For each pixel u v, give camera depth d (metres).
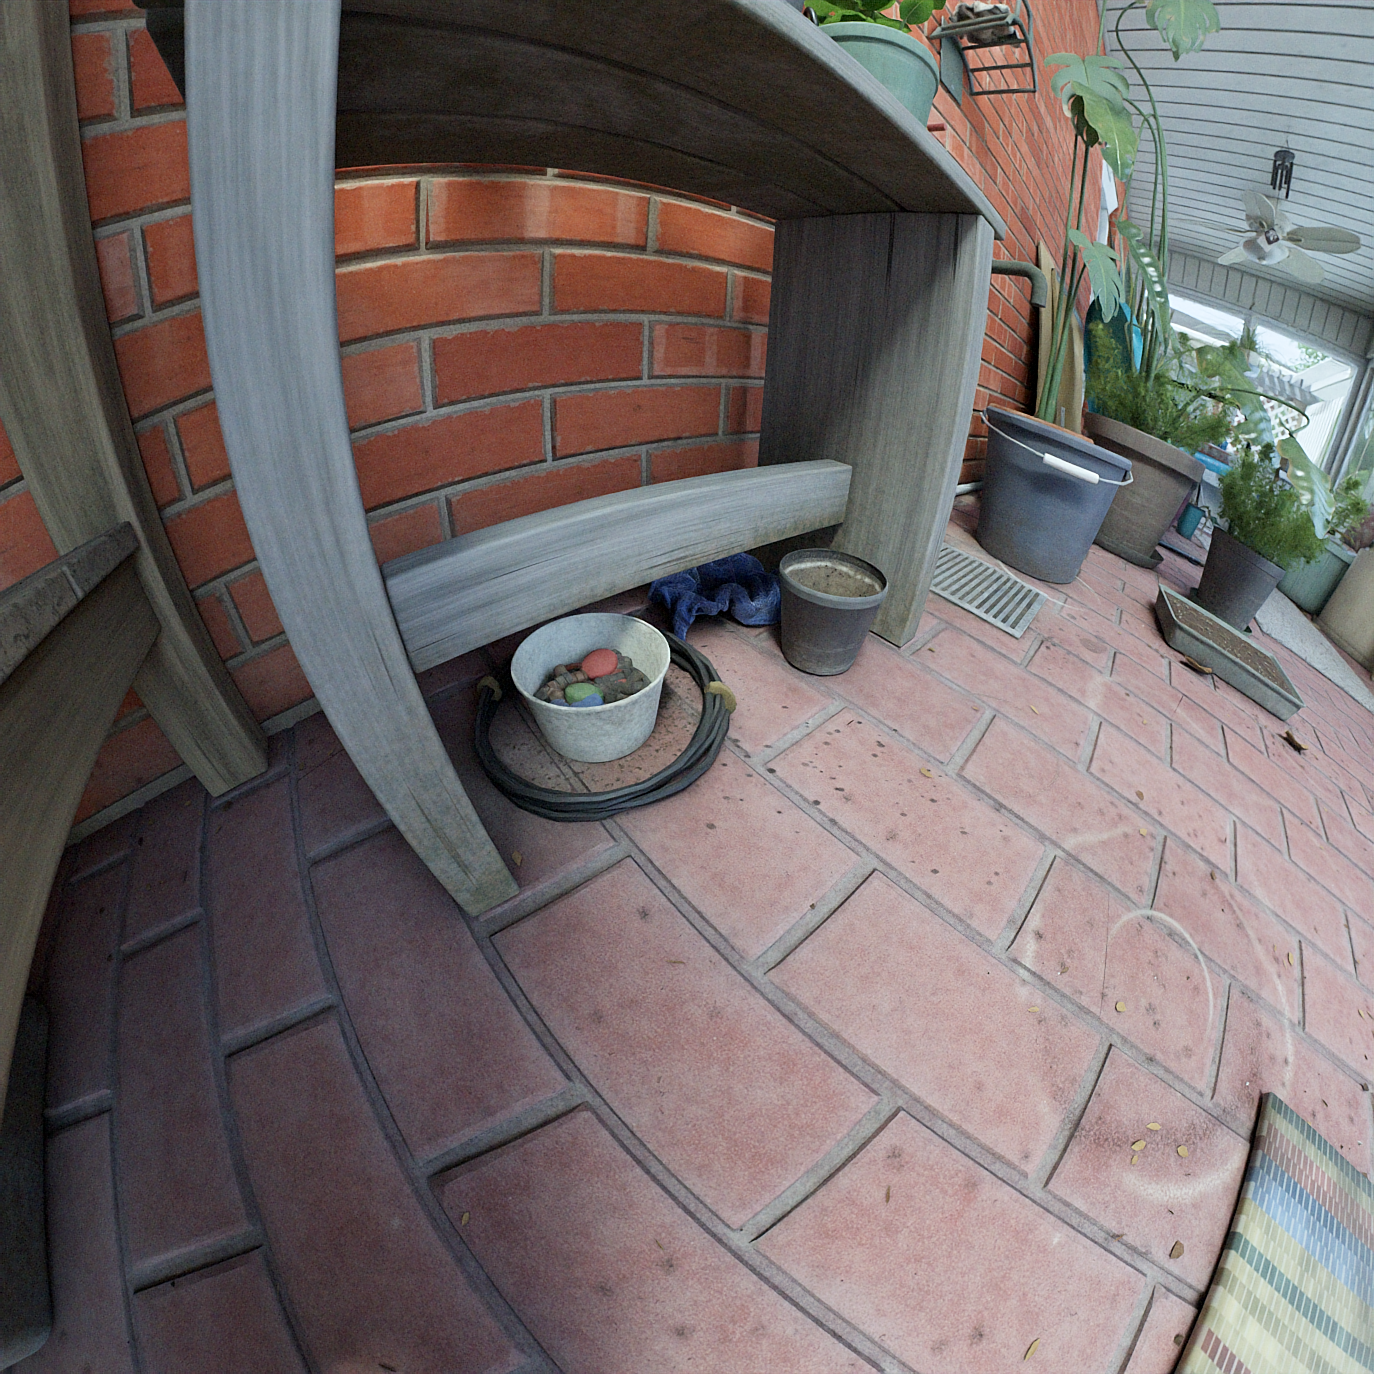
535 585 0.257
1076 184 0.742
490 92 0.086
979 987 0.189
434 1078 0.139
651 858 0.264
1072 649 0.476
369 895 0.214
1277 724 0.360
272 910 0.183
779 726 0.359
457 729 0.334
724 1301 0.066
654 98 0.112
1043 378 1.019
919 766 0.328
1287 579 1.148
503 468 0.358
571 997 0.190
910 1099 0.146
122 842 0.165
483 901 0.216
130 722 0.181
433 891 0.227
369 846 0.241
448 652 0.237
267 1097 0.094
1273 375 1.951
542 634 0.337
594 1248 0.084
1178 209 1.102
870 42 0.103
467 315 0.258
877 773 0.323
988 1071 0.148
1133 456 0.712
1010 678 0.421
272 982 0.148
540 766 0.314
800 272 0.335
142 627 0.139
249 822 0.228
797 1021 0.188
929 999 0.189
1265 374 2.034
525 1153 0.118
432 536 0.344
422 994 0.175
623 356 0.369
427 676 0.382
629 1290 0.068
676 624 0.441
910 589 0.413
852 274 0.301
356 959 0.179
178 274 0.088
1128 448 0.714
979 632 0.488
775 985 0.204
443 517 0.346
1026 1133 0.113
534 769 0.311
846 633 0.372
